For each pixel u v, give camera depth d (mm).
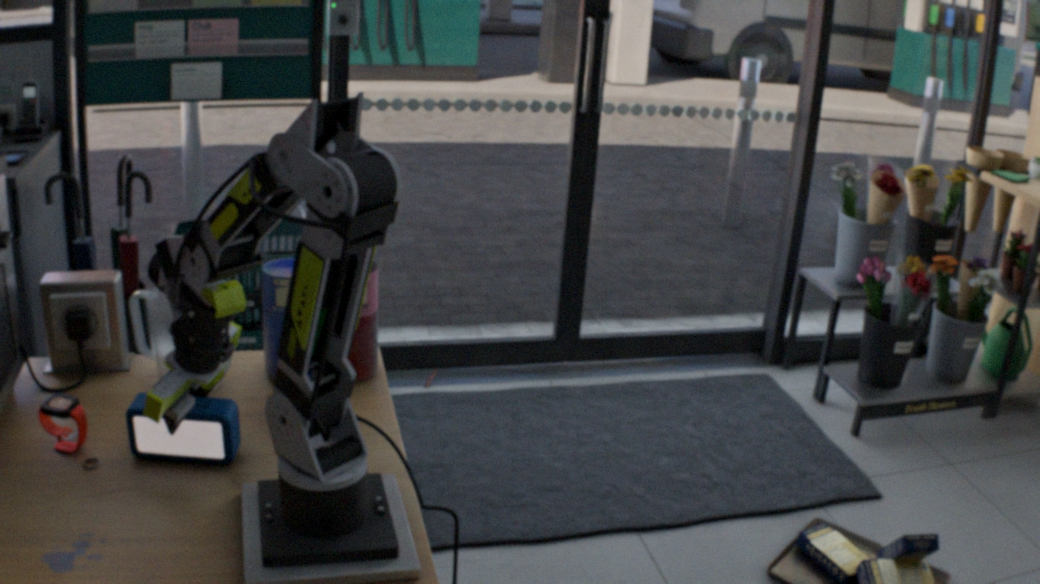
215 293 980
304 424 914
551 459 2854
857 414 3068
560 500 2653
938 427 3178
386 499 1020
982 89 3359
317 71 2685
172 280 1005
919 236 3292
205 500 1033
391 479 1084
